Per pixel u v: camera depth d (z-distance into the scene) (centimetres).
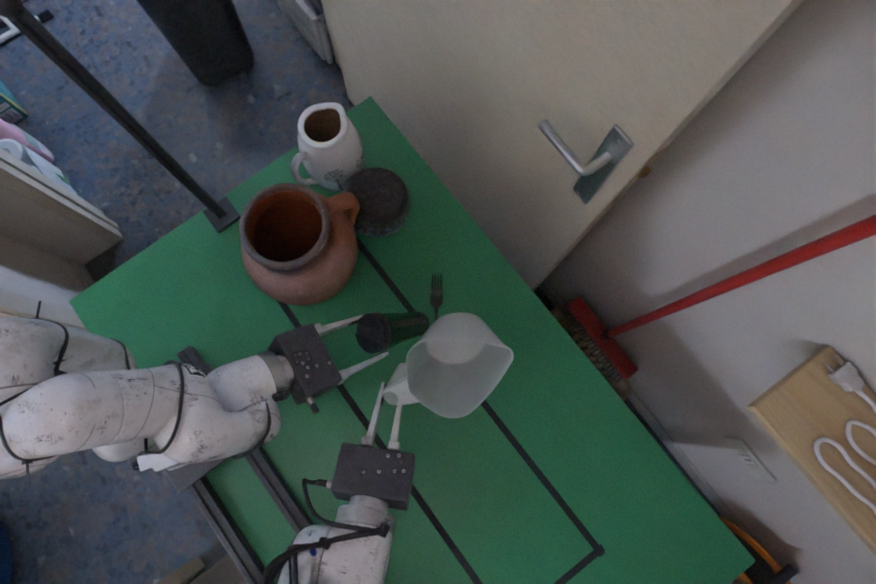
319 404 101.1
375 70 147.0
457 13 90.5
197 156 189.5
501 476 98.2
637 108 67.0
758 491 133.8
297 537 62.2
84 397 48.4
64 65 60.4
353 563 59.7
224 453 61.7
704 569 94.7
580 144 82.9
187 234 108.3
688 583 94.3
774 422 79.7
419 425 100.2
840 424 79.6
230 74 192.7
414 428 100.1
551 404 100.8
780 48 60.8
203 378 61.9
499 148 109.3
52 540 163.9
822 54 57.5
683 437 153.7
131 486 166.9
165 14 156.4
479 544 95.9
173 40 167.7
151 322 104.6
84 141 191.1
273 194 82.6
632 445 99.1
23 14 53.6
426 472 98.5
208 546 163.1
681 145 83.1
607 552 95.4
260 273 85.1
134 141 190.9
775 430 79.5
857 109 57.9
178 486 94.8
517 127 97.1
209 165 188.8
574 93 76.2
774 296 86.0
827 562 126.4
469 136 118.8
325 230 79.7
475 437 99.7
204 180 187.6
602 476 98.1
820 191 67.5
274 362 71.2
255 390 67.9
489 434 99.8
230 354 103.2
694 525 96.2
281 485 95.3
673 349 126.3
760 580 137.0
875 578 113.2
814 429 79.5
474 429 100.0
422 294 105.3
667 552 95.3
